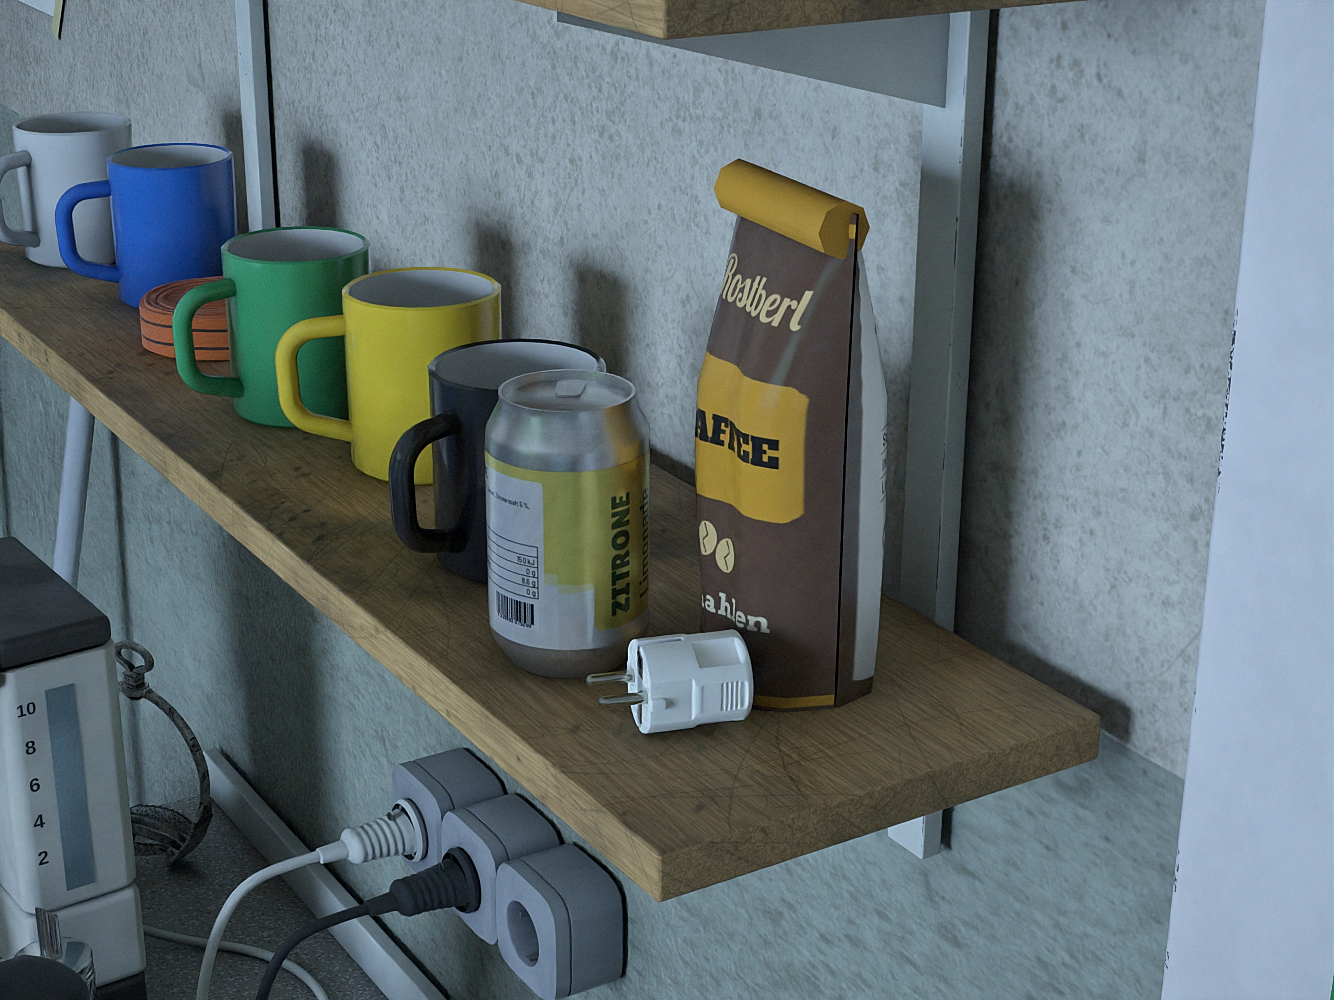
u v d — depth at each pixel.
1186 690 0.839
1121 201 0.817
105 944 1.544
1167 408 0.818
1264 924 0.617
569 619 0.865
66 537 1.975
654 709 0.820
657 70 1.078
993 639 0.937
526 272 1.237
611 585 0.865
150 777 2.115
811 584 0.838
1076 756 0.854
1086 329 0.848
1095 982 0.921
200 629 1.886
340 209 1.448
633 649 0.839
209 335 1.272
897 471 0.972
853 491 0.830
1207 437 0.803
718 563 0.858
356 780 1.631
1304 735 0.590
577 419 0.842
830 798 0.792
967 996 1.003
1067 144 0.837
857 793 0.796
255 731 1.811
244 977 1.634
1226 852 0.625
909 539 0.946
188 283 1.339
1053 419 0.875
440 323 1.057
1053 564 0.893
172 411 1.194
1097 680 0.883
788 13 0.672
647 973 1.277
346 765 1.643
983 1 0.712
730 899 1.177
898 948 1.045
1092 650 0.882
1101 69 0.813
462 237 1.299
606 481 0.848
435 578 0.979
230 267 1.147
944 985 1.018
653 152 1.096
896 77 0.852
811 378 0.808
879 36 0.841
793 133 0.989
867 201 0.952
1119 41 0.802
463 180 1.283
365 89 1.378
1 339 2.285
